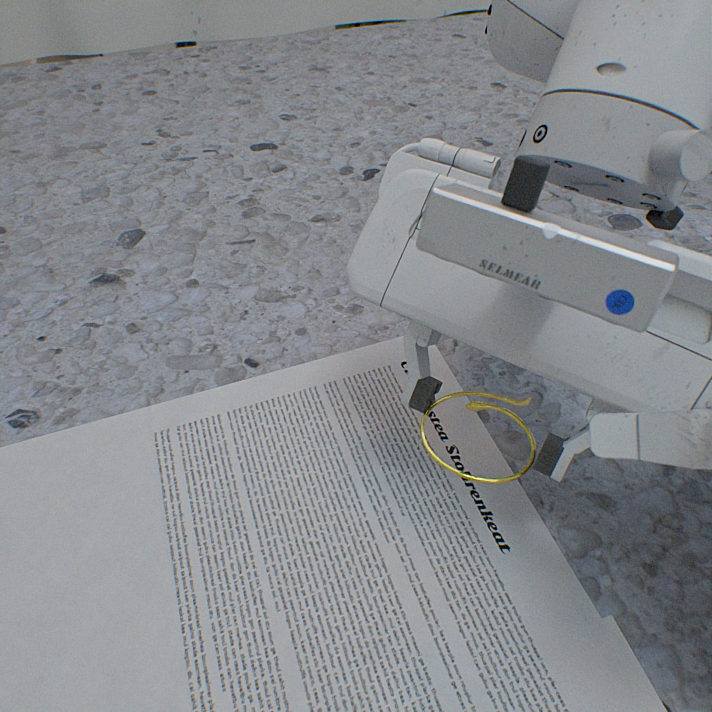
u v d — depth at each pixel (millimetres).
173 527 318
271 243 490
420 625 284
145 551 309
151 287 453
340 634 281
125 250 484
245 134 618
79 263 472
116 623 285
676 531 317
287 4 782
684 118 216
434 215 208
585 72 224
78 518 322
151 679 268
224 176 562
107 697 263
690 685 267
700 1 204
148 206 527
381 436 358
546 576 300
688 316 231
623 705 261
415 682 267
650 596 294
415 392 293
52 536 315
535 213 202
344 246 487
